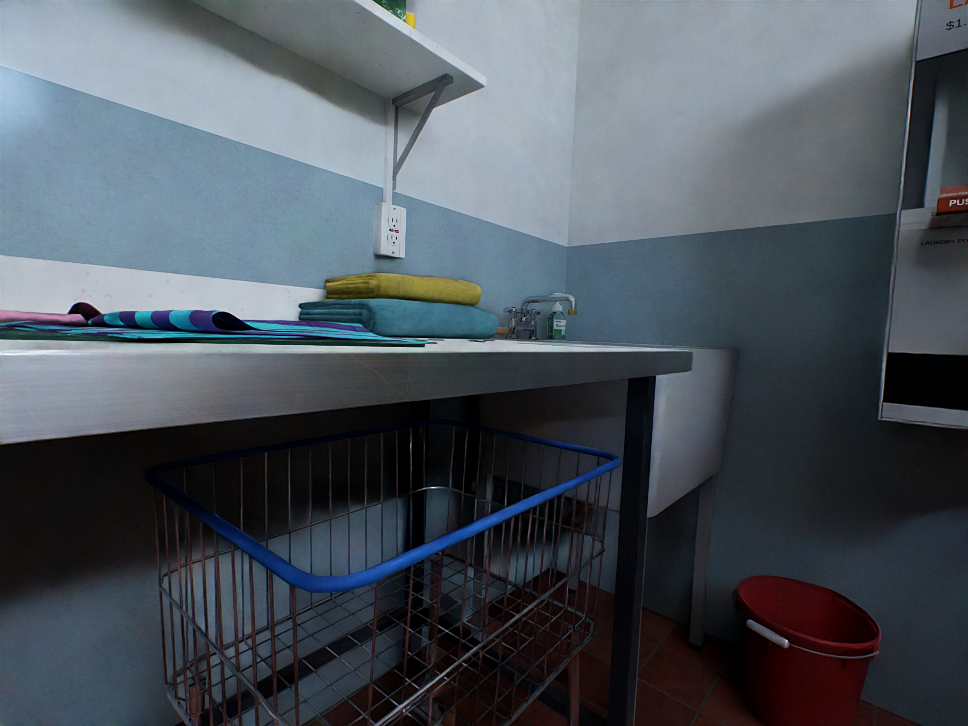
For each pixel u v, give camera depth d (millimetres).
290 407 261
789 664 1019
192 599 515
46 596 693
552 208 1612
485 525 470
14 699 675
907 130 861
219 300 820
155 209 759
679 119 1433
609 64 1579
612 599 1573
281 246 917
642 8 1502
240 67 838
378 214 1059
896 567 1123
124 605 766
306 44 878
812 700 1005
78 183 686
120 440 746
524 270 1517
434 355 340
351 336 417
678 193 1439
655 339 1494
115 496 747
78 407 192
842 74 1172
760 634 1042
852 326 1169
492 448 1162
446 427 1300
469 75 962
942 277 834
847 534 1183
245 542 405
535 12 1462
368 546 1128
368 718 386
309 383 268
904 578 1114
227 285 828
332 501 1045
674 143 1444
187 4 771
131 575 770
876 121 1131
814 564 1229
